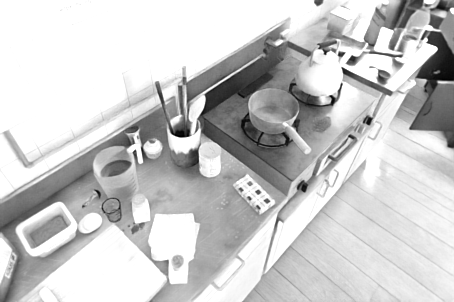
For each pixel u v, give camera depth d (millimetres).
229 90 1637
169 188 1184
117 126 1229
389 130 2567
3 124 742
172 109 1385
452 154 2429
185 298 951
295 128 1411
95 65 1029
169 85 1272
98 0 930
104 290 935
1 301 935
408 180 2269
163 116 1366
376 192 2198
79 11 908
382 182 2251
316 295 1772
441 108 2225
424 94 2850
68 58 955
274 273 1837
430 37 2513
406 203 2152
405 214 2101
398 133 2550
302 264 1874
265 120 1373
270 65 1810
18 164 1018
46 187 1121
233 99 1526
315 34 1871
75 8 896
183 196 1164
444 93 2138
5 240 954
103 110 1142
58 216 1059
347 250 1936
